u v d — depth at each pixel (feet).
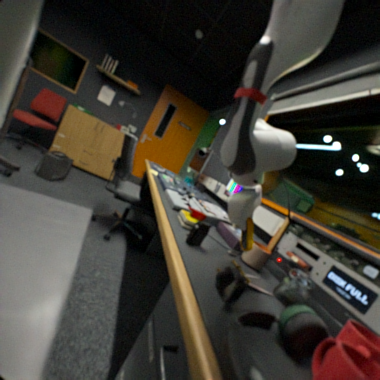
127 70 10.330
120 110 10.773
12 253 0.653
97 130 9.415
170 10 7.564
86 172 9.951
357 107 3.587
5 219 0.781
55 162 6.737
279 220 3.587
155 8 7.902
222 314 1.107
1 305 0.499
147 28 9.559
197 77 11.435
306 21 0.941
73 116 8.970
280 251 2.244
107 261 4.513
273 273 2.202
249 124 1.157
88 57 9.705
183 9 7.168
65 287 0.632
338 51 4.436
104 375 2.503
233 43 7.497
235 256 2.182
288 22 0.969
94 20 9.382
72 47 9.427
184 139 11.711
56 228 0.883
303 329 1.039
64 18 9.061
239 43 7.336
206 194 7.015
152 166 6.698
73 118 8.992
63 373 2.324
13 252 0.659
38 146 9.201
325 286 1.709
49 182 6.819
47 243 0.771
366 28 4.011
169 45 9.995
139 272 4.727
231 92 9.934
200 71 10.939
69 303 3.134
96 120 9.282
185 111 11.264
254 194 1.764
